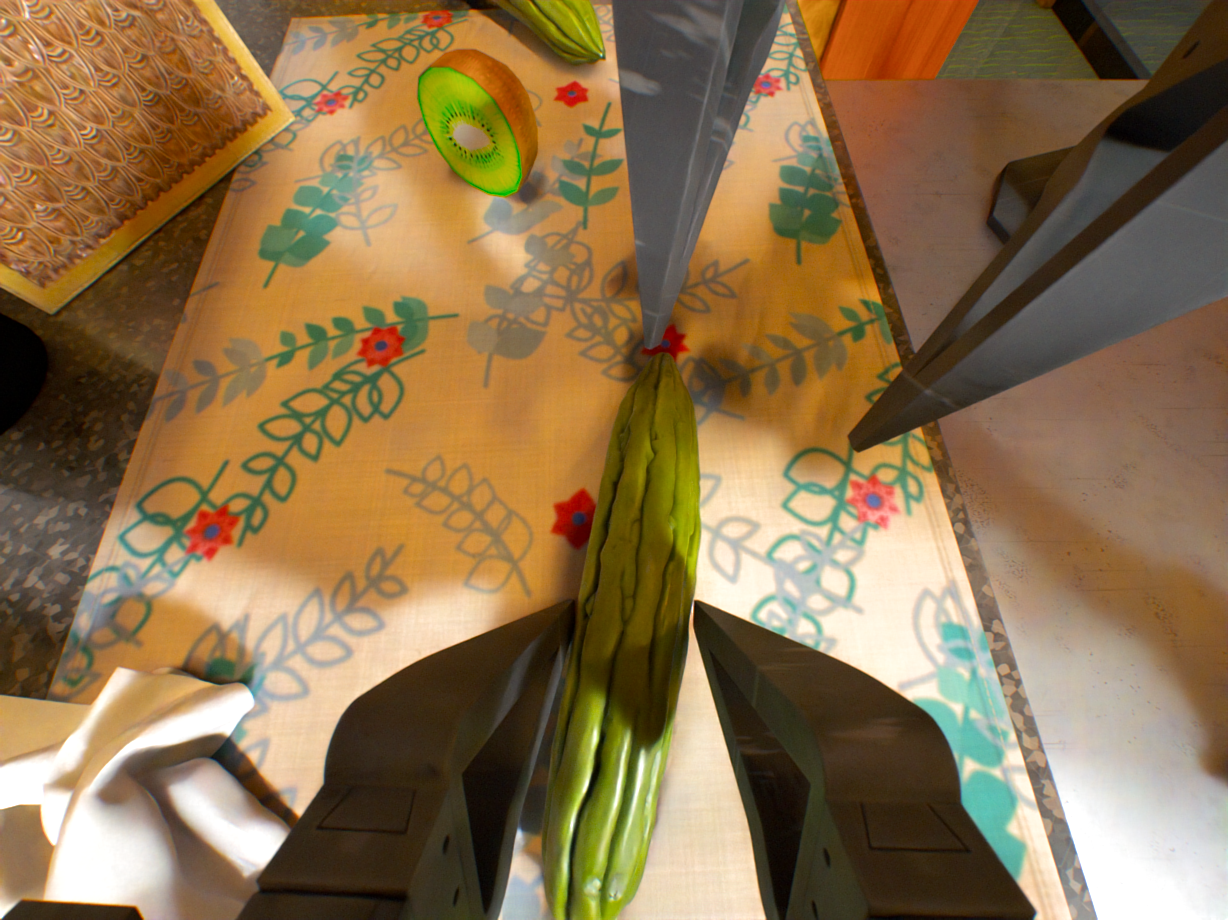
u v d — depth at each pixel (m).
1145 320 0.062
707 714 0.145
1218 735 0.272
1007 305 0.072
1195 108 0.068
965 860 0.053
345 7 0.290
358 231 0.220
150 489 0.174
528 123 0.194
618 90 0.256
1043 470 0.334
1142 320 0.062
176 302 0.207
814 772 0.063
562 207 0.224
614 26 0.066
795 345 0.194
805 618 0.155
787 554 0.163
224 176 0.234
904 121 0.472
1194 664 0.287
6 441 0.182
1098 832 0.256
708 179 0.090
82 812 0.100
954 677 0.148
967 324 0.085
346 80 0.262
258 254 0.215
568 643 0.133
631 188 0.080
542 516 0.168
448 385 0.189
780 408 0.184
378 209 0.225
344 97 0.256
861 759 0.060
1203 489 0.328
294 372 0.192
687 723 0.144
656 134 0.073
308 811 0.059
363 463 0.177
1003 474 0.333
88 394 0.190
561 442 0.179
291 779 0.140
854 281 0.206
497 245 0.216
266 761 0.141
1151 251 0.057
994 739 0.142
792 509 0.169
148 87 0.198
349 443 0.180
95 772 0.105
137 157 0.205
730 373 0.190
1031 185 0.425
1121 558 0.311
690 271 0.209
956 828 0.056
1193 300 0.058
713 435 0.180
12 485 0.176
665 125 0.072
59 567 0.164
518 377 0.190
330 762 0.063
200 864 0.122
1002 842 0.132
